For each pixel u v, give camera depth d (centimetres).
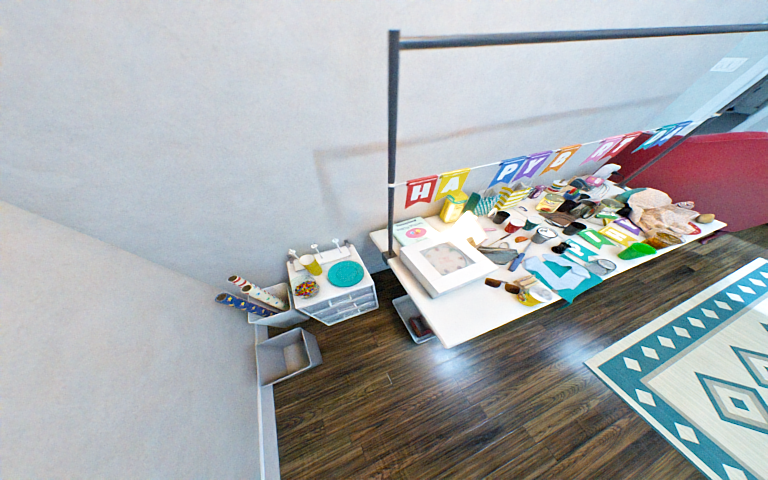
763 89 433.8
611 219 110.1
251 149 60.5
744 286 155.2
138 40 38.0
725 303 146.1
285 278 131.9
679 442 97.7
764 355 122.5
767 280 158.3
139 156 52.6
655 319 139.5
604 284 160.2
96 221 62.1
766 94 433.2
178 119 49.2
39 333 46.7
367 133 69.1
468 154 95.1
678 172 136.6
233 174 64.8
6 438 37.6
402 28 49.7
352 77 54.4
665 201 119.8
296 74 49.9
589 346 128.9
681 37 81.7
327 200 88.1
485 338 134.1
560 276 92.3
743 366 118.8
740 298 148.5
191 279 98.2
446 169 98.4
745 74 196.9
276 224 89.4
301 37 45.0
